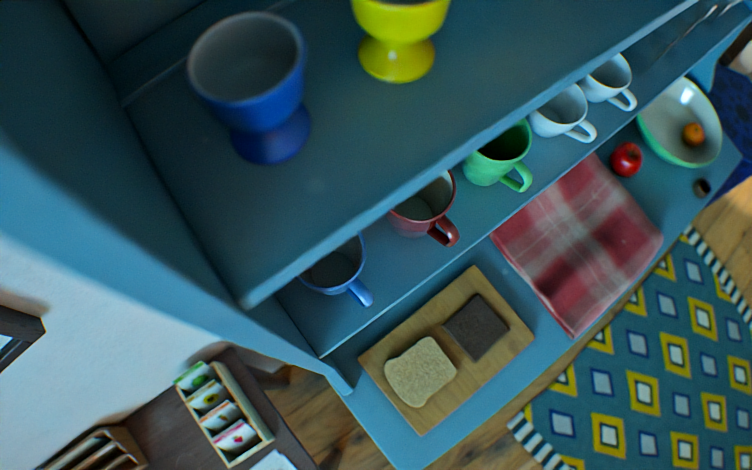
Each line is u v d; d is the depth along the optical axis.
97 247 0.102
